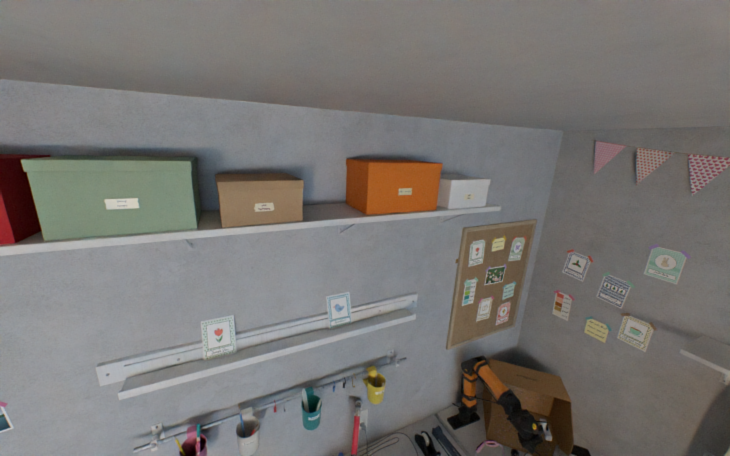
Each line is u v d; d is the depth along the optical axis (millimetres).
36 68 537
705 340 1118
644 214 1289
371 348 1362
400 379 1507
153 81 619
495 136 1360
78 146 741
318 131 996
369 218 904
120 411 949
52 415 868
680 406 1230
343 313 1204
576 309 1574
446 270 1448
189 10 274
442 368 1638
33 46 403
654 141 1241
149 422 999
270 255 1034
